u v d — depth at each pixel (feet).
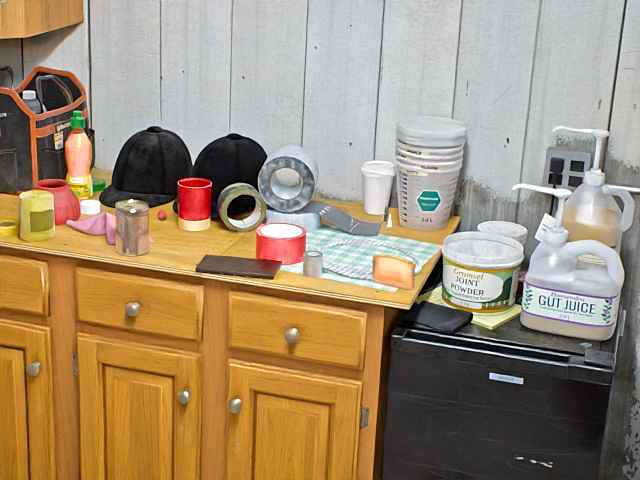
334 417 8.137
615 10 8.713
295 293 7.992
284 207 8.933
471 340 7.899
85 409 8.743
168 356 8.378
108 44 10.016
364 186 9.440
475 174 9.428
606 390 7.587
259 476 8.502
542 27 8.906
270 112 9.778
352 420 8.100
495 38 9.037
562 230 7.984
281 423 8.281
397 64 9.331
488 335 7.961
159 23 9.819
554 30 8.887
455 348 7.800
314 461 8.301
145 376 8.526
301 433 8.258
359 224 9.166
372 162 9.523
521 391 7.765
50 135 9.575
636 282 9.320
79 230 8.715
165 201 9.439
